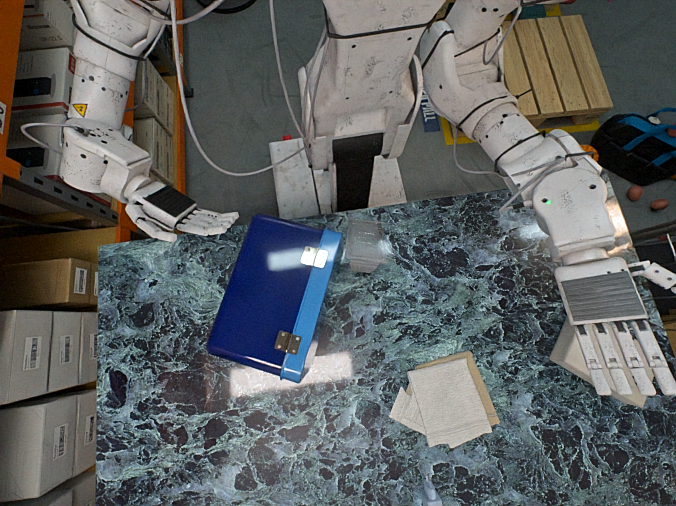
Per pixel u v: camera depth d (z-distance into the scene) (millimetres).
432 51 541
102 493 582
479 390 620
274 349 485
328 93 492
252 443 604
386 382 631
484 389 619
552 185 422
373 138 653
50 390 697
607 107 1547
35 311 681
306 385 628
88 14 464
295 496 585
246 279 514
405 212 711
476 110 516
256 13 1820
